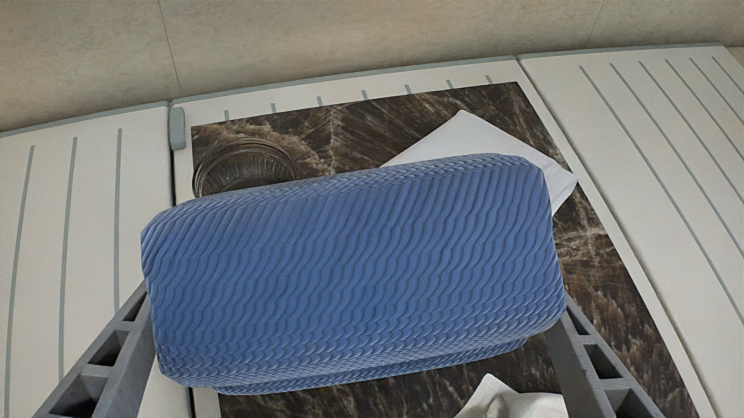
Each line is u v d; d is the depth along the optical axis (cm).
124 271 41.3
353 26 53.8
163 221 10.7
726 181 51.8
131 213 44.7
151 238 10.5
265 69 55.3
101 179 46.6
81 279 40.5
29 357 36.1
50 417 8.1
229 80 55.1
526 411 33.0
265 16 50.0
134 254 42.3
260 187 12.6
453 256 10.1
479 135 48.5
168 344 10.0
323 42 54.5
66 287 40.0
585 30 62.4
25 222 43.2
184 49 50.3
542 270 10.2
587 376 10.0
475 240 10.2
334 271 10.1
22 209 43.9
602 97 57.9
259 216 10.5
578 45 64.4
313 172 48.4
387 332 10.2
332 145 50.5
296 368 10.5
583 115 55.9
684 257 45.6
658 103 58.4
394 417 36.0
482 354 13.6
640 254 45.7
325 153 49.9
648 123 56.1
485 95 56.2
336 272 10.1
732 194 50.8
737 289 43.8
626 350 39.8
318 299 10.0
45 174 46.5
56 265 41.1
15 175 46.2
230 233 10.3
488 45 60.8
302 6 50.2
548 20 59.7
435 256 10.1
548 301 10.4
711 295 43.3
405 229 10.2
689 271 44.7
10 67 45.2
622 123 55.6
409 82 56.8
